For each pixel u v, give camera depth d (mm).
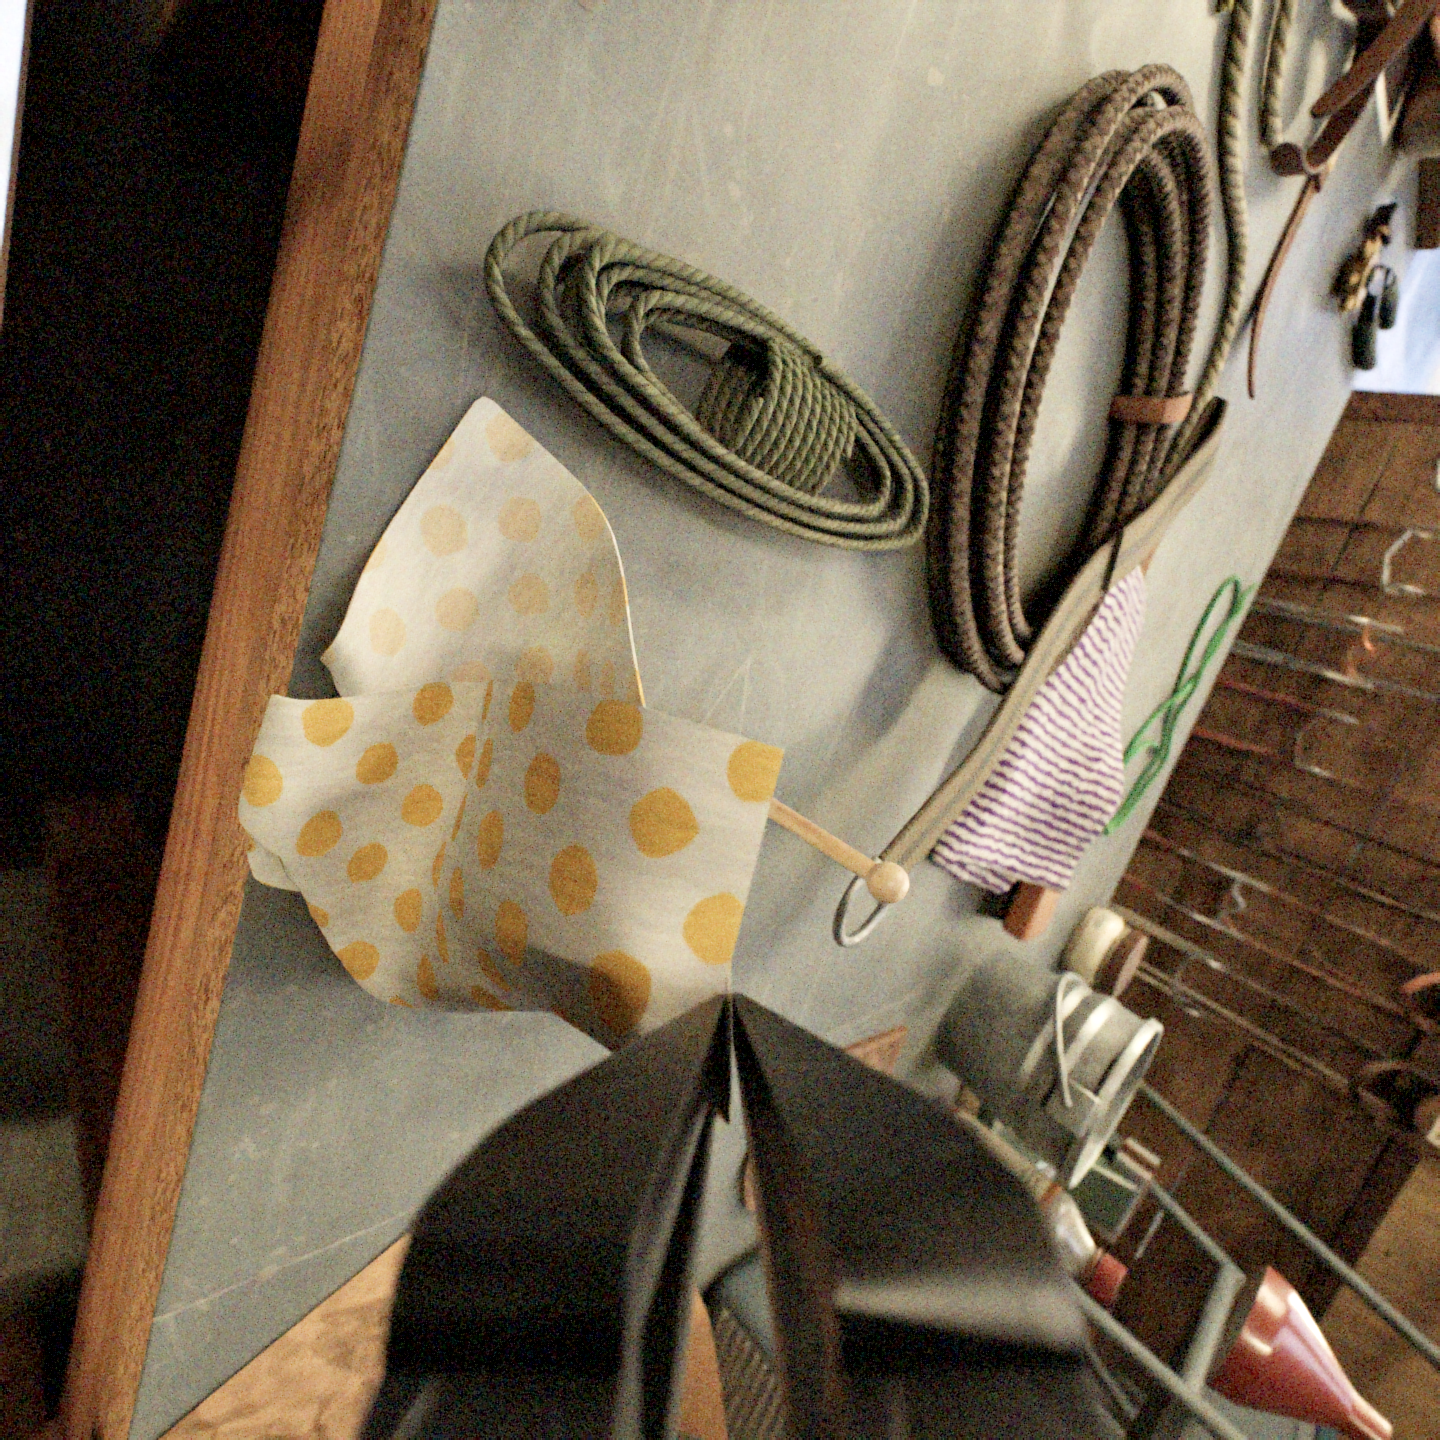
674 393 231
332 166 258
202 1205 223
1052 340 298
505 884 156
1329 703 1748
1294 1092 1735
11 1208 1086
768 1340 474
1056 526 447
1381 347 4914
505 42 167
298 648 184
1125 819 823
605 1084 89
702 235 217
